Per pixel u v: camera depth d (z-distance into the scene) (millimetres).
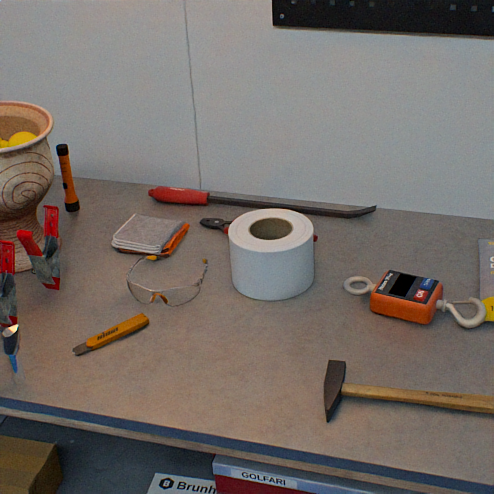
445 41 1688
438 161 1822
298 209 1846
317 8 1712
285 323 1535
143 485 2192
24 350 1505
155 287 1648
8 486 2054
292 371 1425
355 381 1398
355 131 1841
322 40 1758
